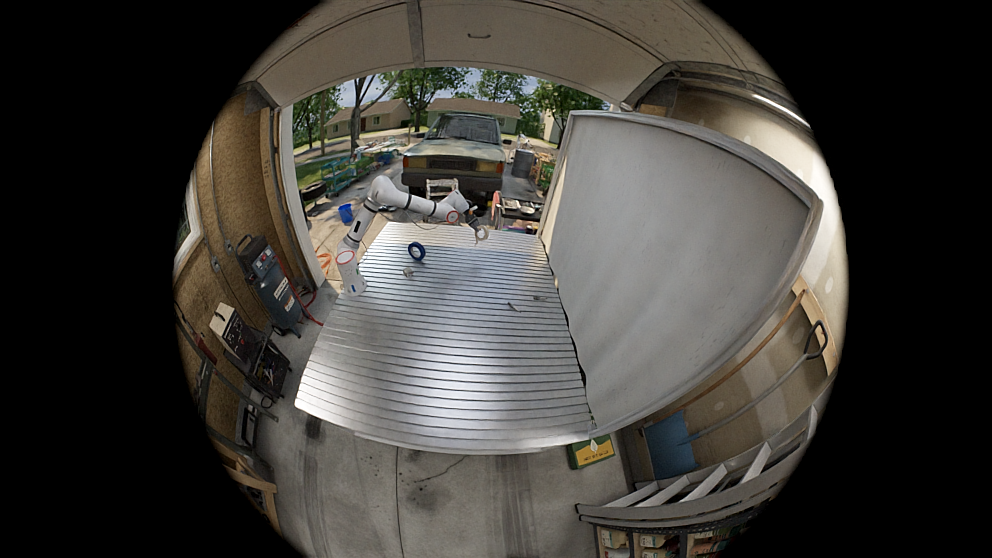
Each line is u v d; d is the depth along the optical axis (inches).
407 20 13.63
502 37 22.86
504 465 44.73
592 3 9.05
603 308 32.55
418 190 141.47
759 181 6.82
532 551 23.96
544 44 24.19
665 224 19.86
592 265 37.21
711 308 13.56
